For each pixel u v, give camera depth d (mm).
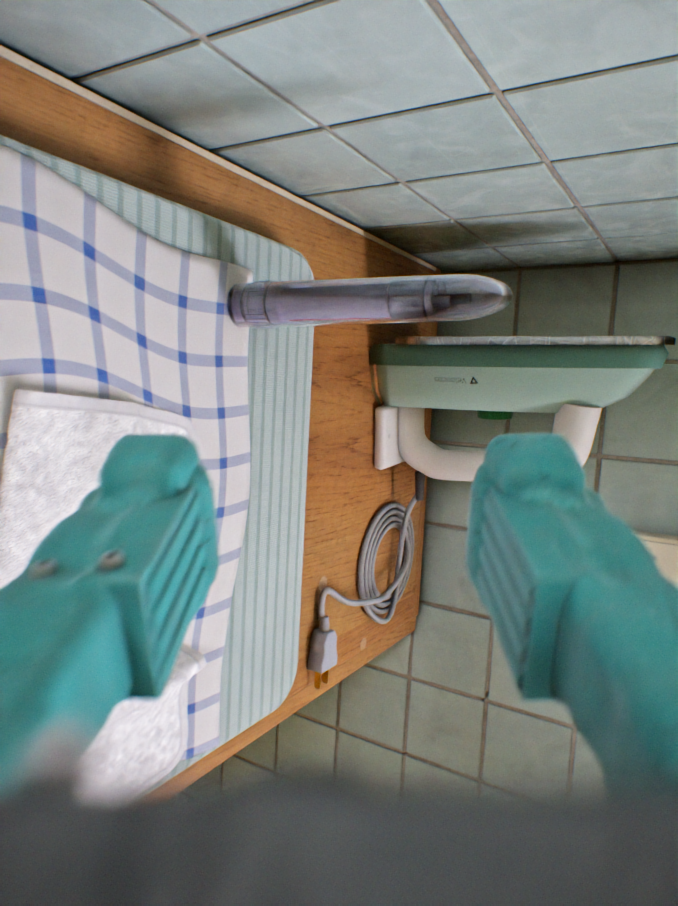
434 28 274
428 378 607
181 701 402
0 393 286
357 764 896
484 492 114
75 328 315
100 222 321
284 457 478
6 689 69
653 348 544
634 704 69
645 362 546
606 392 562
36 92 316
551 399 577
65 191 304
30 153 290
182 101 357
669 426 671
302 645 574
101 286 326
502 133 376
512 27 270
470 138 386
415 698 843
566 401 575
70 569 92
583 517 104
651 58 289
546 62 296
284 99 352
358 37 284
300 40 289
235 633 448
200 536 116
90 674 81
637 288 680
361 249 597
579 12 258
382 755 874
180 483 110
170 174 393
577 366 556
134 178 371
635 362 546
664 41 275
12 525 292
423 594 829
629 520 696
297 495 498
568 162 416
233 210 444
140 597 87
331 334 566
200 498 115
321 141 402
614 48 282
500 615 106
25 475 294
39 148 320
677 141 375
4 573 291
